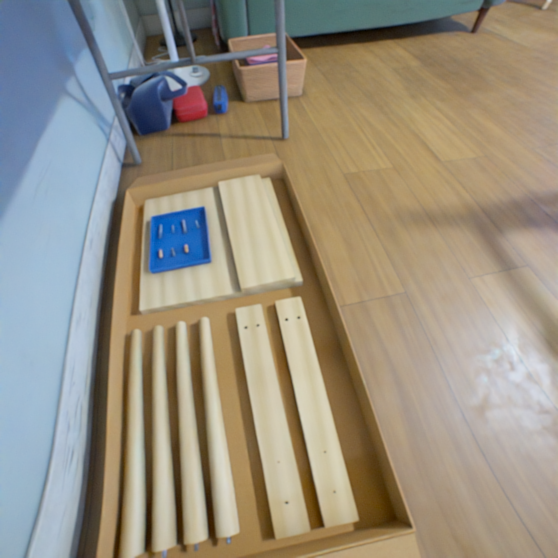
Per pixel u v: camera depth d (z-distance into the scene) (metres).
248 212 0.843
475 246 0.797
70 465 0.500
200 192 0.929
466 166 0.990
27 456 0.427
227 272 0.758
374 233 0.839
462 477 0.509
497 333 0.655
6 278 0.455
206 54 1.686
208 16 1.940
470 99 1.248
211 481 0.505
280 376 0.634
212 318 0.718
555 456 0.521
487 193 0.911
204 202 0.902
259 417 0.572
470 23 1.746
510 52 1.482
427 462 0.526
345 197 0.924
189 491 0.488
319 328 0.690
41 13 0.713
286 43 1.394
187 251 0.790
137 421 0.567
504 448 0.530
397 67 1.459
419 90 1.310
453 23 1.769
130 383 0.610
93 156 0.869
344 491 0.491
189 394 0.597
